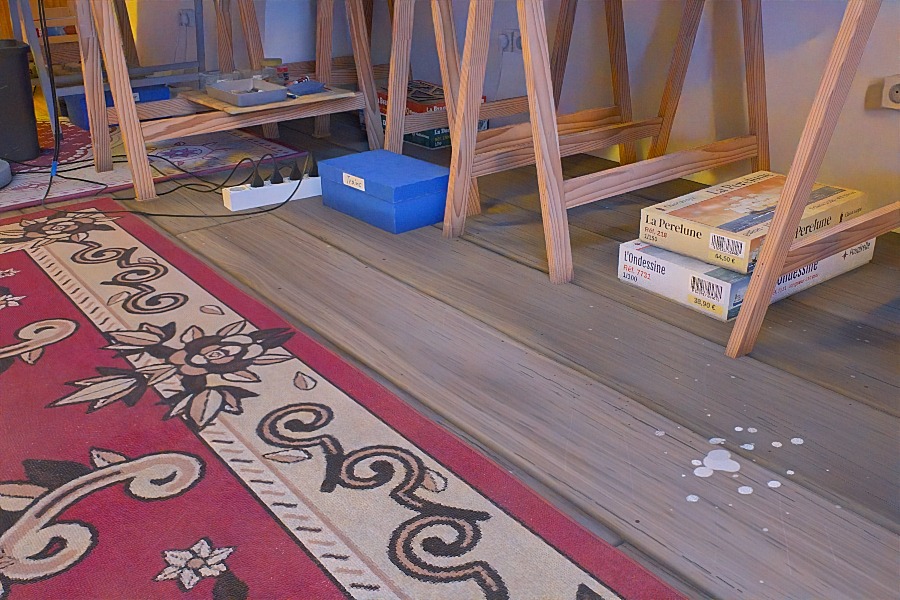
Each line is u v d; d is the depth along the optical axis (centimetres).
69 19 405.1
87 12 219.3
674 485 104.9
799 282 156.7
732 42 206.7
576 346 139.6
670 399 123.7
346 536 96.0
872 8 106.4
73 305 156.6
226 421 119.0
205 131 225.5
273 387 127.5
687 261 153.0
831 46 187.8
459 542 94.8
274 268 174.0
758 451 111.1
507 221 198.7
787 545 94.5
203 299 158.3
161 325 148.0
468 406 122.9
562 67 246.0
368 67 251.9
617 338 142.1
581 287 163.1
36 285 165.9
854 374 129.5
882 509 99.9
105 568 92.0
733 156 191.0
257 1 306.7
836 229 135.6
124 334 145.1
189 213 208.4
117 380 130.4
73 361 136.3
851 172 191.7
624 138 209.2
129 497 103.4
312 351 137.9
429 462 109.0
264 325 147.2
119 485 105.7
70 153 264.0
